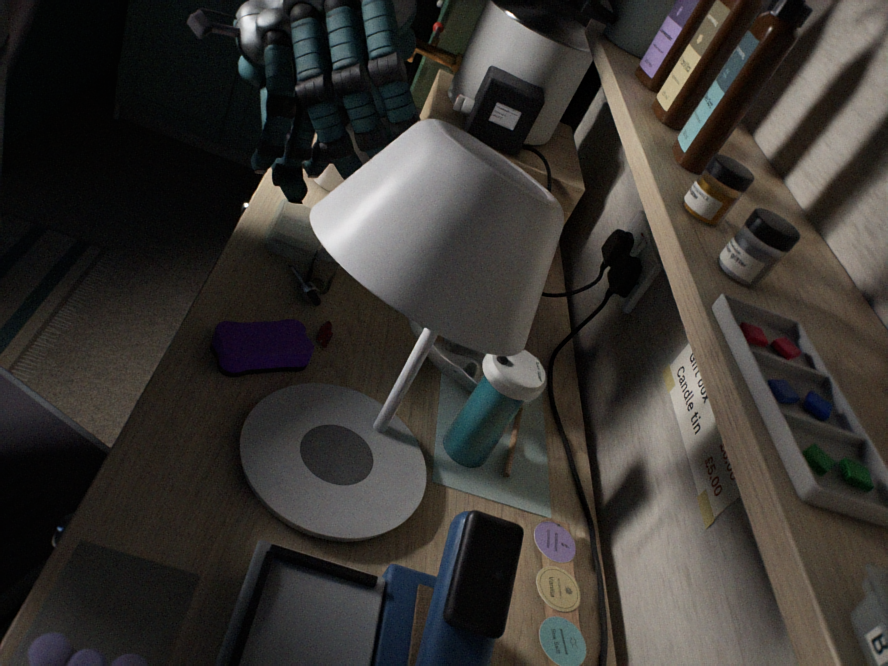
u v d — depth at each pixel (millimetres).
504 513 773
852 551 323
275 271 920
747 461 357
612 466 873
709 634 613
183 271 2016
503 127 1107
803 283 546
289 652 528
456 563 492
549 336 1060
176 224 2155
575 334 1130
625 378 920
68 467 1150
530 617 689
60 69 1985
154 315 1852
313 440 720
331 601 571
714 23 670
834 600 294
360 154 1076
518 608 691
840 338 496
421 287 487
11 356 1592
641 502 784
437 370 903
